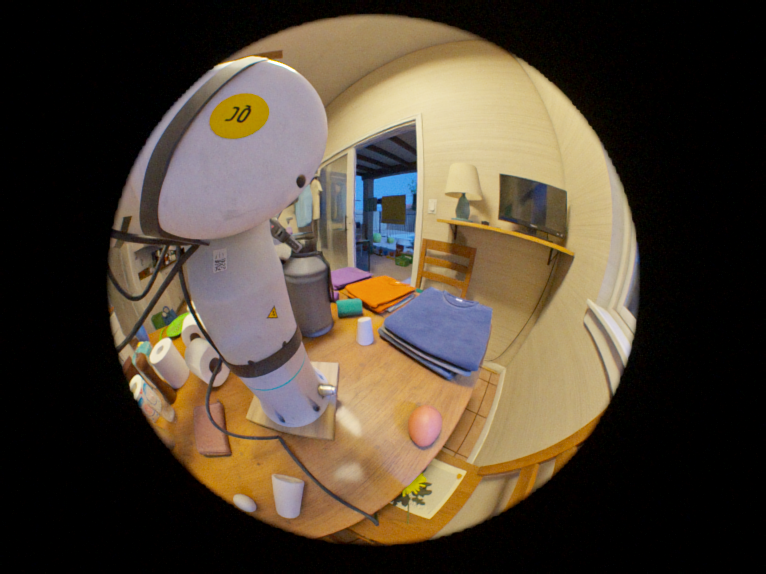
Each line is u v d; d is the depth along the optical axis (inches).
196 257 3.10
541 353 15.89
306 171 2.49
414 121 31.94
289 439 5.63
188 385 4.95
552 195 12.89
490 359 36.62
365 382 11.38
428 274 43.70
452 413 7.89
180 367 5.14
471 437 18.29
